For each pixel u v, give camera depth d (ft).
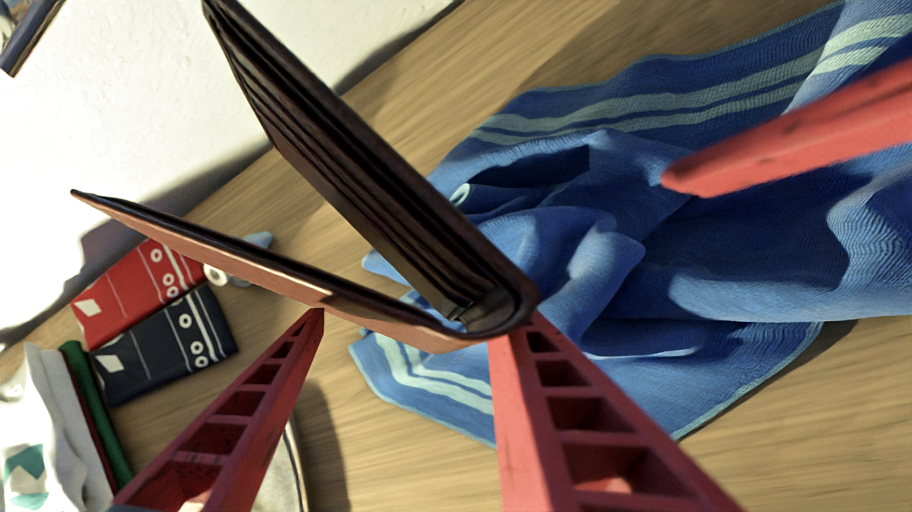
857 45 0.705
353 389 1.392
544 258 0.948
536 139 0.959
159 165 1.522
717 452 0.935
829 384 0.842
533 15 1.065
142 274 1.869
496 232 0.976
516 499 0.210
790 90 0.817
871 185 0.740
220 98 1.317
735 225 0.889
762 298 0.804
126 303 1.940
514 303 0.257
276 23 1.138
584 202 0.969
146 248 1.840
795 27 0.805
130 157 1.460
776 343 0.857
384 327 0.384
